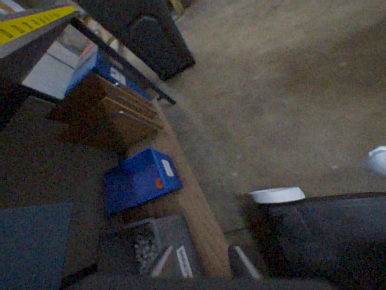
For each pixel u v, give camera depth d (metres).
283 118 0.754
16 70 0.358
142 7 0.963
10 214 0.097
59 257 0.100
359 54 0.699
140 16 1.014
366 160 0.530
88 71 0.988
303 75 0.800
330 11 0.891
